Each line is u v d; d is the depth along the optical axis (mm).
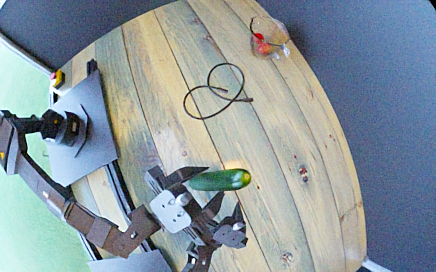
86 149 515
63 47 522
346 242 490
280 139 552
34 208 1272
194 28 615
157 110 573
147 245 478
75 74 610
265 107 566
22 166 156
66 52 564
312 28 444
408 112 212
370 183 446
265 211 524
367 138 420
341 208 513
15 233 1196
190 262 318
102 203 536
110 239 190
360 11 216
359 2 196
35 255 1165
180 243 516
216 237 282
